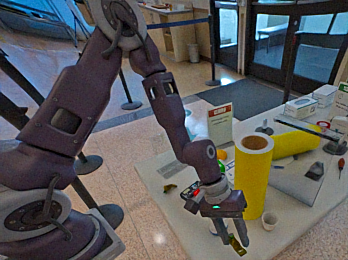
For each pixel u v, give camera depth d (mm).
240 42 3935
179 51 5028
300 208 804
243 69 4165
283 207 810
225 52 4544
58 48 5917
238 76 4197
